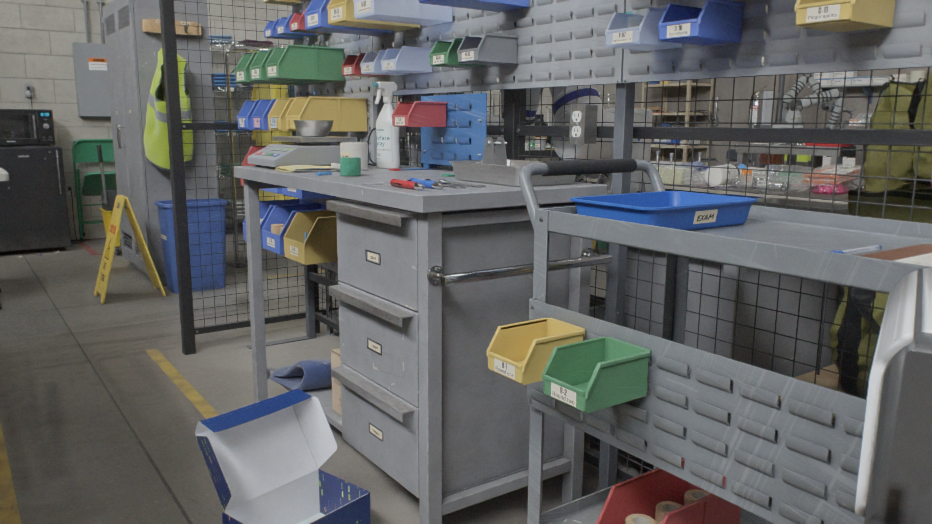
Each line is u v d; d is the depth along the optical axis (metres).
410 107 2.321
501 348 1.328
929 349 0.423
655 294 2.027
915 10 1.253
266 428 1.951
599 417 1.311
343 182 1.890
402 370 1.763
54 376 3.092
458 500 1.787
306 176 2.092
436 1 1.962
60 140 6.442
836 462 0.956
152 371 3.163
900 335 0.450
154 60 4.566
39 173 5.852
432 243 1.621
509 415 1.887
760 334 1.938
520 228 1.811
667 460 1.183
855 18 1.205
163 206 4.459
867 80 7.468
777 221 1.464
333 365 2.292
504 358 1.274
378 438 1.902
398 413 1.729
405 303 1.718
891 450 0.441
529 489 1.527
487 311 1.792
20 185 5.791
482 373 1.814
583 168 1.557
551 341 1.266
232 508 1.797
